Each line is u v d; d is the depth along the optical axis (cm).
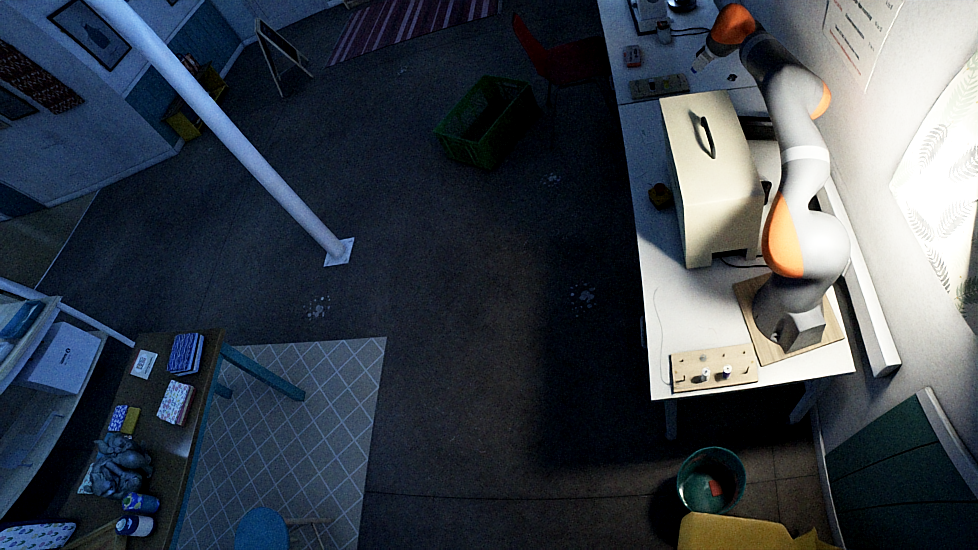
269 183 266.7
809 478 169.0
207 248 394.4
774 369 132.5
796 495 167.6
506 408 234.8
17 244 602.3
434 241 306.5
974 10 74.0
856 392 133.3
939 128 77.6
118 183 570.7
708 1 234.2
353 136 399.7
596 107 323.0
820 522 159.2
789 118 109.4
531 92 325.3
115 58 449.1
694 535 138.1
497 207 304.1
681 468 166.6
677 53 218.4
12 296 513.0
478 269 284.2
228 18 608.6
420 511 219.6
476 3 460.2
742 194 129.3
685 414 204.2
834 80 121.8
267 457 262.1
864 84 104.7
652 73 216.0
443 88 392.9
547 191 297.8
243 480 258.6
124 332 381.2
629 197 275.6
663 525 181.8
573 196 289.2
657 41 227.7
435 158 348.0
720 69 203.8
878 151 104.3
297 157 414.4
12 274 549.6
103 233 507.3
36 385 298.4
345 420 259.3
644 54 225.1
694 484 185.9
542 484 209.3
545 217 287.9
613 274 253.8
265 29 454.9
